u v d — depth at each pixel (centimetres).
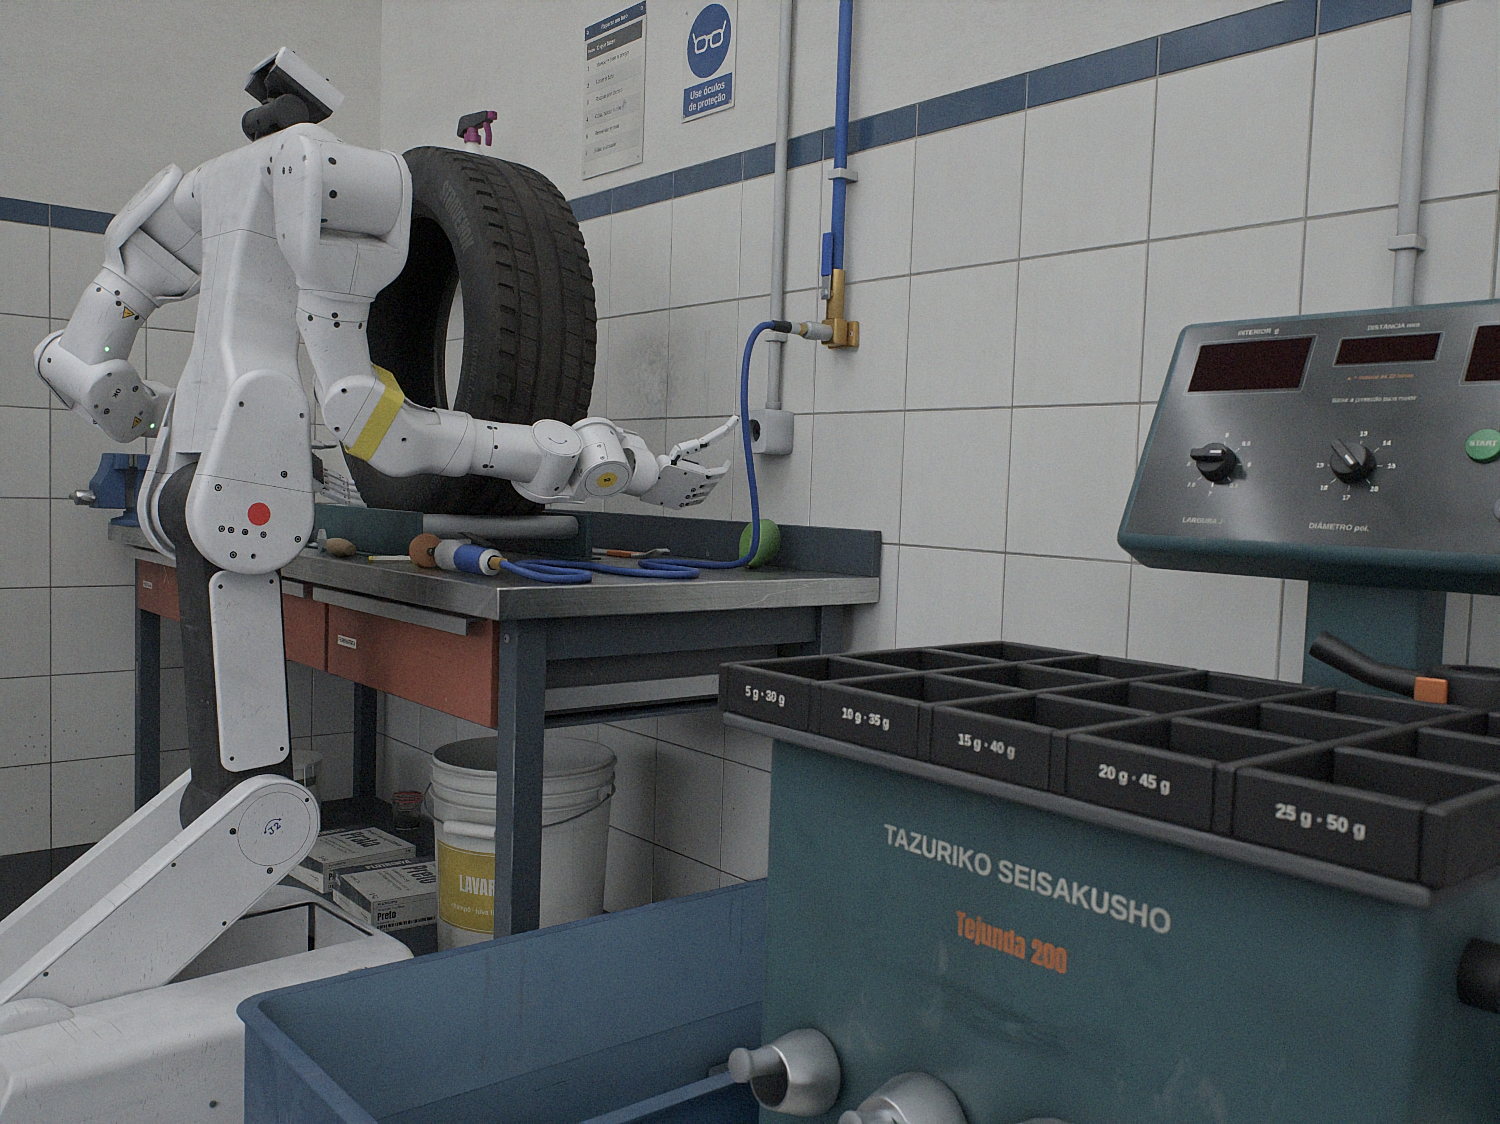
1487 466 101.5
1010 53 173.6
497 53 281.0
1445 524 102.0
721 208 221.9
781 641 187.8
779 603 180.4
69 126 282.4
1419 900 60.4
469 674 166.0
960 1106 86.1
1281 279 144.9
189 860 161.8
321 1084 110.5
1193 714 84.8
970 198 179.4
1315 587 114.9
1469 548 99.9
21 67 275.7
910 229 188.2
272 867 169.5
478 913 198.0
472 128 265.5
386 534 198.2
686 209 229.6
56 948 152.8
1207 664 152.7
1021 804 82.2
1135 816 72.3
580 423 185.3
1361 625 111.8
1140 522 122.7
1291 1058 68.5
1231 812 67.8
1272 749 77.3
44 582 285.6
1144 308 158.6
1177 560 121.8
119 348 184.4
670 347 233.9
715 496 224.5
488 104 284.4
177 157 297.2
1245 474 116.7
